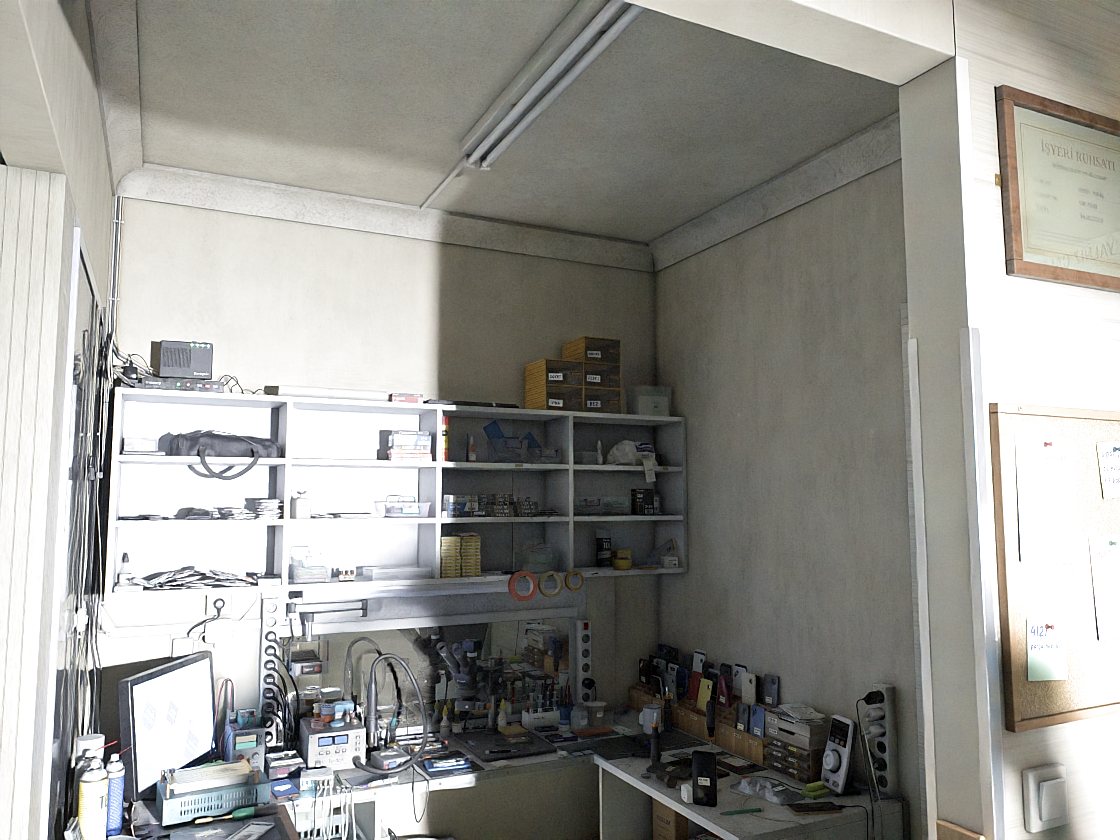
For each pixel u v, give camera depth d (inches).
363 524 126.87
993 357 46.46
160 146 109.36
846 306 111.09
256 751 108.63
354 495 126.65
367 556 126.72
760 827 91.07
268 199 123.87
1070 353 49.61
